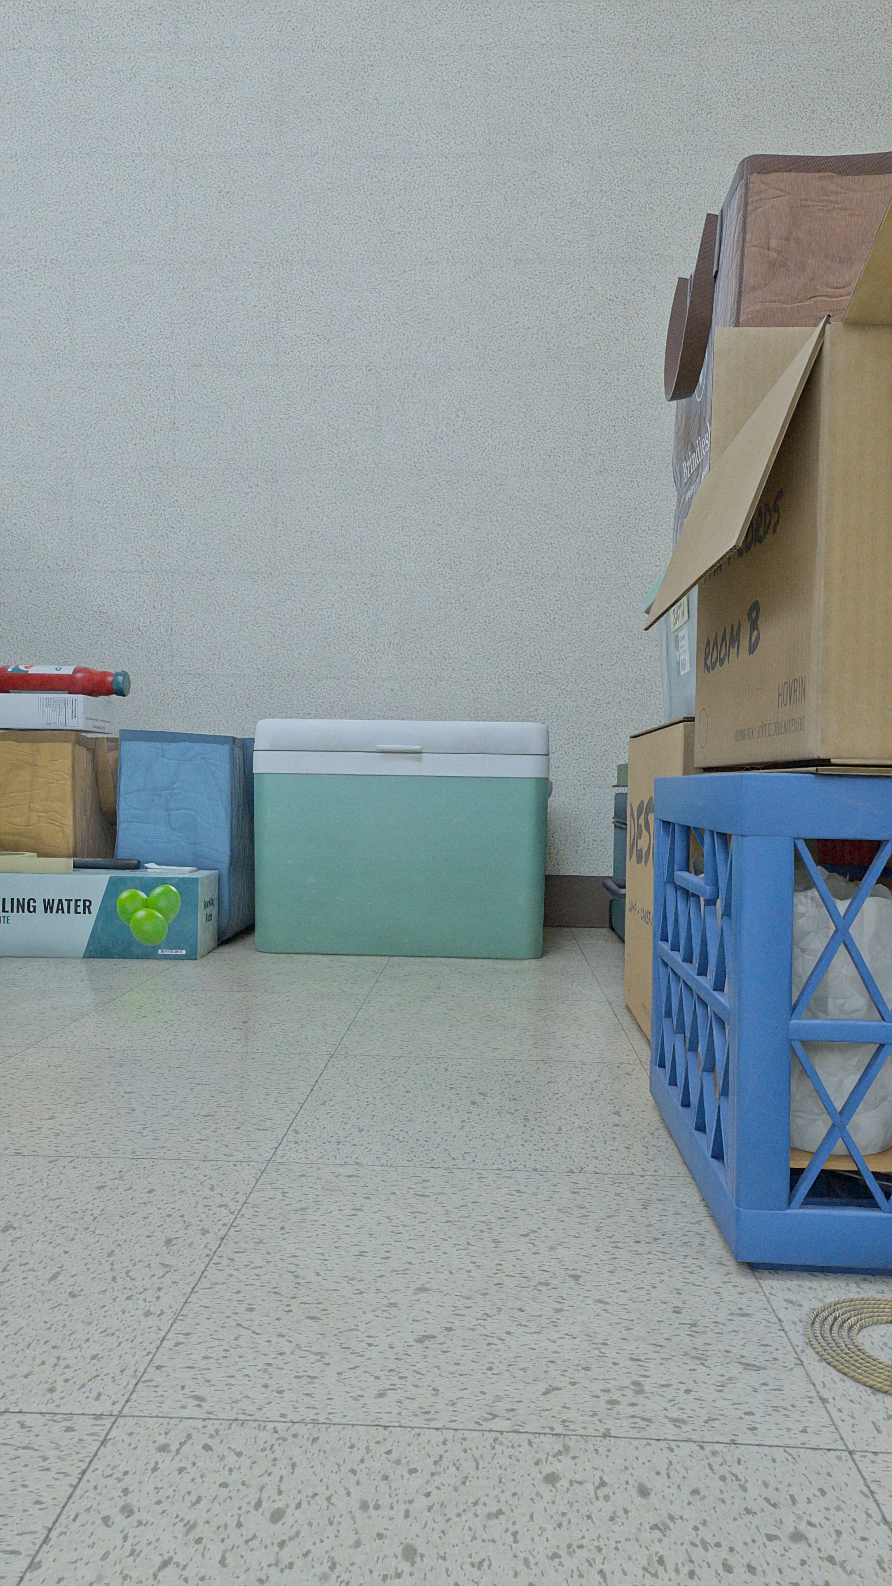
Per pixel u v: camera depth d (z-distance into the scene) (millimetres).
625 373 2069
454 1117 878
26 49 2122
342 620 2095
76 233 2117
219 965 1577
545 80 2075
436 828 1676
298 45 2097
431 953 1681
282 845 1688
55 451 2120
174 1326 538
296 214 2097
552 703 2077
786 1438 457
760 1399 485
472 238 2082
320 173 2095
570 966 1621
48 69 2119
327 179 2095
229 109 2103
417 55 2086
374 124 2090
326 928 1688
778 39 2055
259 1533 394
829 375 587
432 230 2085
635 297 2068
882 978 626
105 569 2116
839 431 587
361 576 2094
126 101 2112
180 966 1564
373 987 1427
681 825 816
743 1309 566
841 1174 715
